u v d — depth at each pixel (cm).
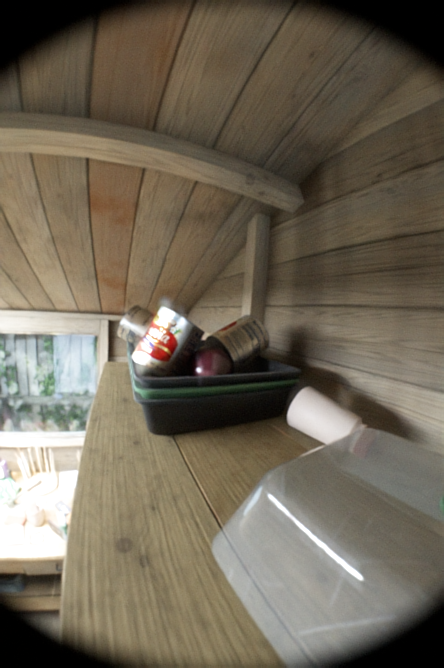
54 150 26.8
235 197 50.9
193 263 78.7
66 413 174.9
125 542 11.2
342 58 20.0
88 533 11.2
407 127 23.1
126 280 84.6
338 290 39.0
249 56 21.1
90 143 27.7
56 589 71.3
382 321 31.2
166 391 23.8
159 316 32.1
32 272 67.2
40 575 75.5
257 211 56.1
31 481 89.3
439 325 23.4
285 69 22.9
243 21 16.2
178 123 31.5
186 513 14.6
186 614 7.2
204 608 7.6
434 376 23.7
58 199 42.1
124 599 7.5
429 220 23.5
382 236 30.5
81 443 110.7
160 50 19.2
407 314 27.5
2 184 33.1
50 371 166.7
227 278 81.5
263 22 16.2
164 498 16.0
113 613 6.5
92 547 10.2
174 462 21.1
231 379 27.9
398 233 28.0
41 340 160.9
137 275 81.8
